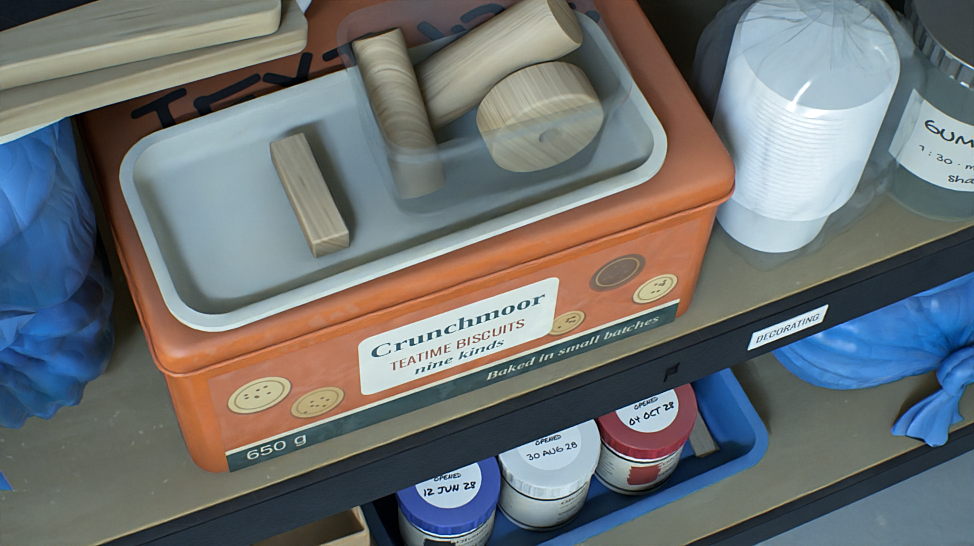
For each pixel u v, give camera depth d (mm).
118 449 836
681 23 1004
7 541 805
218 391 751
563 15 724
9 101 550
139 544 809
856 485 1258
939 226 930
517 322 812
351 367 783
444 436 849
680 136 784
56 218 685
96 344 787
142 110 781
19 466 828
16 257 669
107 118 778
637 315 860
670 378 906
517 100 715
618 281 818
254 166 764
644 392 911
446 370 825
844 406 1288
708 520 1231
